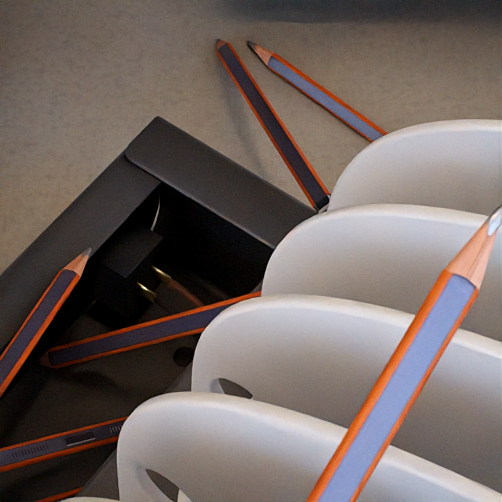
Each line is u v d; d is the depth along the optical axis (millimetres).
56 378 567
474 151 358
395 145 375
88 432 521
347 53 672
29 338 481
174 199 581
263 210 524
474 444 324
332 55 671
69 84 656
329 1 689
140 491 378
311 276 381
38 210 618
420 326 260
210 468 340
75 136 640
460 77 666
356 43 675
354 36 677
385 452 285
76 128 643
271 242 516
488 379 302
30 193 623
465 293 261
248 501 339
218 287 589
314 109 653
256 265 577
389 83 663
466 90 662
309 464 306
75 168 631
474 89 662
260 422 306
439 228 333
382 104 656
